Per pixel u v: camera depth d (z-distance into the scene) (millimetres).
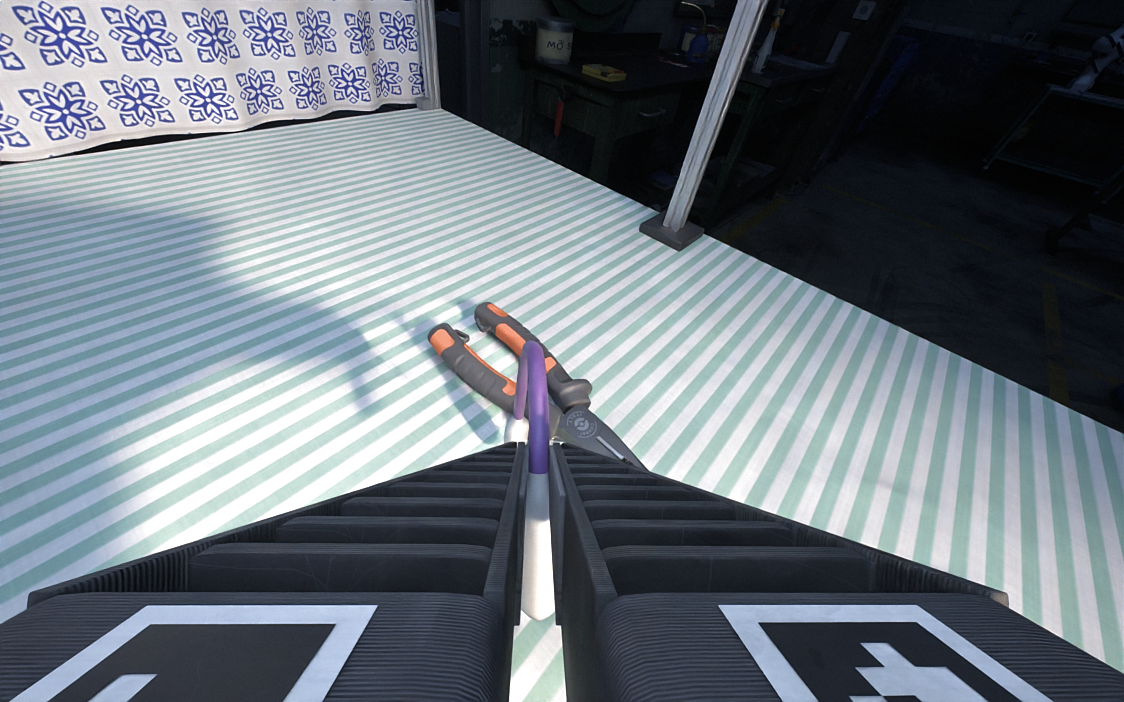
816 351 381
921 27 4806
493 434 274
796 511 262
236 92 551
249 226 410
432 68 704
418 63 715
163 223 396
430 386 296
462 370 286
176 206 420
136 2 453
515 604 69
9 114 422
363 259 395
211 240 387
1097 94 3668
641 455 277
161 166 474
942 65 4827
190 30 488
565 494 70
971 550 258
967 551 257
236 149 529
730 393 329
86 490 219
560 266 429
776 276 469
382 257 401
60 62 443
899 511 271
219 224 407
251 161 511
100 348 284
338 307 343
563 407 282
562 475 80
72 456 230
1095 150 4238
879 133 4952
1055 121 4457
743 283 450
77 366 272
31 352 275
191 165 484
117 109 491
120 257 354
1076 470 316
